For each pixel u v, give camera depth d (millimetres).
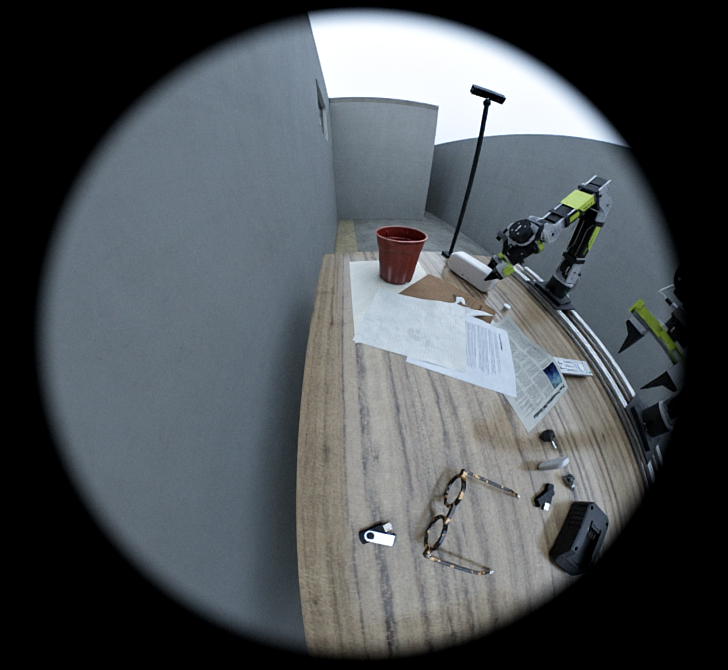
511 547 118
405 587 108
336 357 373
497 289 548
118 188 60
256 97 223
